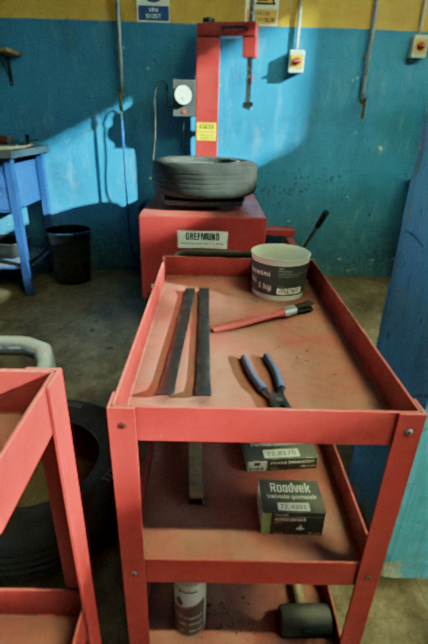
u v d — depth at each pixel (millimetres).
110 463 1217
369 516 1169
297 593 918
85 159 2966
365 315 2642
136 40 2669
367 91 2790
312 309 932
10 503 327
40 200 3084
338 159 2967
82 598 521
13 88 2781
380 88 2782
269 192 3061
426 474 963
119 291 2894
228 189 2174
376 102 2817
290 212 3121
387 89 2785
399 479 579
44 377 418
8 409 434
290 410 535
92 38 2665
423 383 895
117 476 577
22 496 1319
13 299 2720
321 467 910
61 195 3069
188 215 2194
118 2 2546
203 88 2579
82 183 3034
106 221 3148
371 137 2907
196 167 2107
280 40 2670
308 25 2637
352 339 796
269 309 948
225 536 752
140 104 2821
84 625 542
